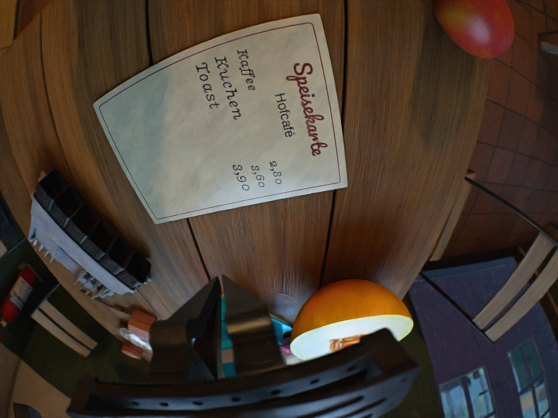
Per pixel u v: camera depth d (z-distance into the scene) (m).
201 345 0.116
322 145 0.180
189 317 0.103
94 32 0.105
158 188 0.207
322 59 0.137
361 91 0.152
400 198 0.211
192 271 0.288
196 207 0.220
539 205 1.054
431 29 0.110
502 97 0.668
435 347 1.096
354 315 0.198
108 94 0.144
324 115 0.164
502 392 0.641
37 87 0.120
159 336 0.082
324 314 0.213
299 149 0.183
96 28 0.103
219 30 0.124
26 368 0.555
